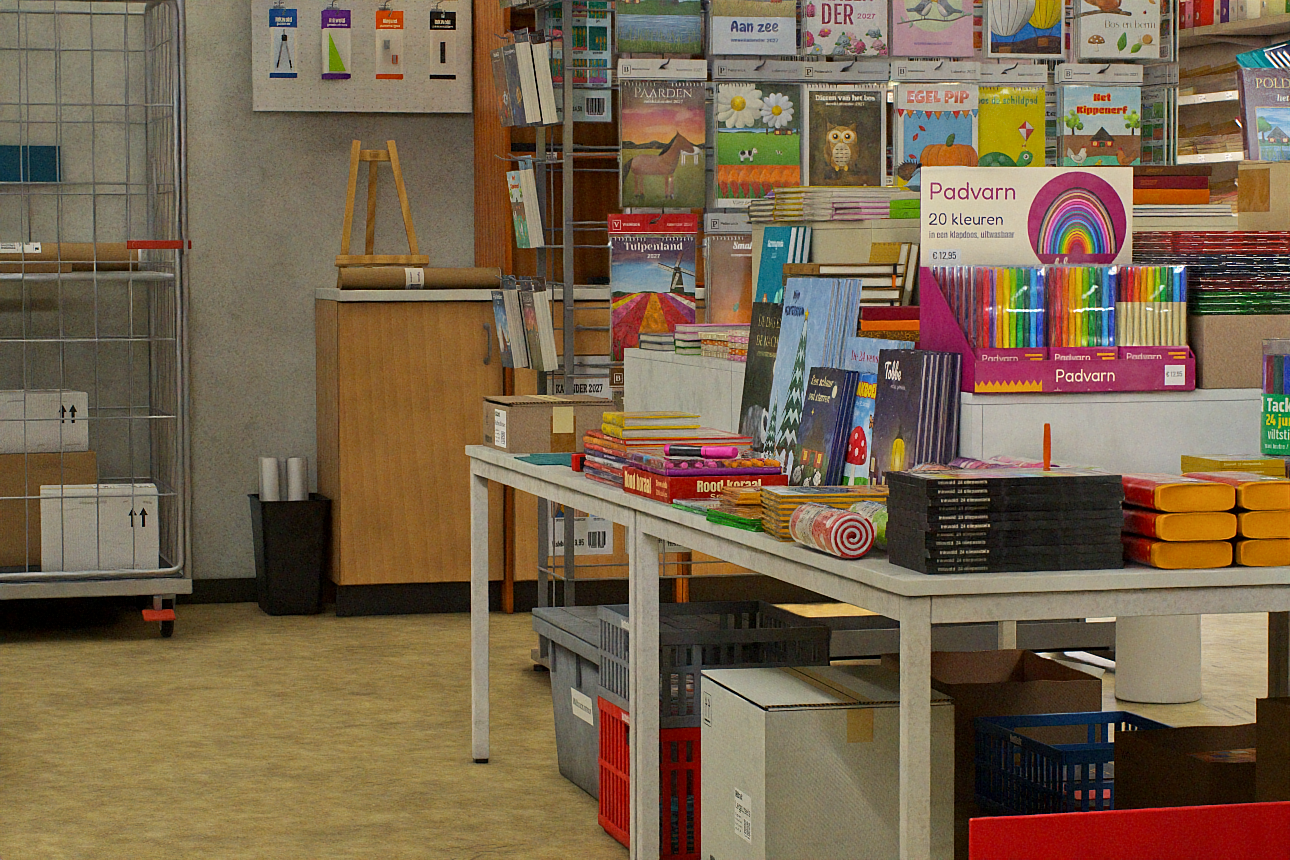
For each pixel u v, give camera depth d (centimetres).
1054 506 387.5
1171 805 489.3
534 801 585.5
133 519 816.8
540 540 749.8
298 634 834.6
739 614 559.8
